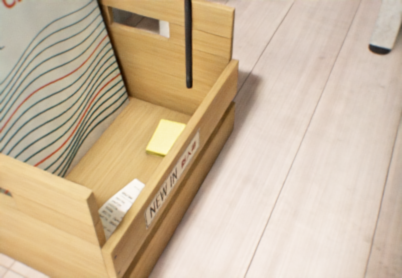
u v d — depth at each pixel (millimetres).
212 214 680
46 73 633
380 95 873
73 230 465
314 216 680
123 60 787
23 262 611
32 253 569
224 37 664
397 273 618
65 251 515
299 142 784
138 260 554
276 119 823
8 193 610
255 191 710
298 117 827
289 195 706
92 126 746
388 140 791
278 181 725
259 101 856
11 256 616
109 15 734
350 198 704
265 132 800
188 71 269
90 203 417
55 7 627
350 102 858
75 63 683
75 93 694
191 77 273
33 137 633
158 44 728
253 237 654
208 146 686
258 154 764
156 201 544
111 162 731
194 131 598
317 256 634
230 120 760
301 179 728
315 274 615
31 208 473
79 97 704
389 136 797
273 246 644
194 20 666
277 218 677
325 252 639
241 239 651
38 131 639
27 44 594
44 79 632
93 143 756
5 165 433
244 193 707
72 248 500
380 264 627
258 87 884
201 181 708
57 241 505
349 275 615
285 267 622
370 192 712
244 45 980
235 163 750
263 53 961
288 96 867
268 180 726
